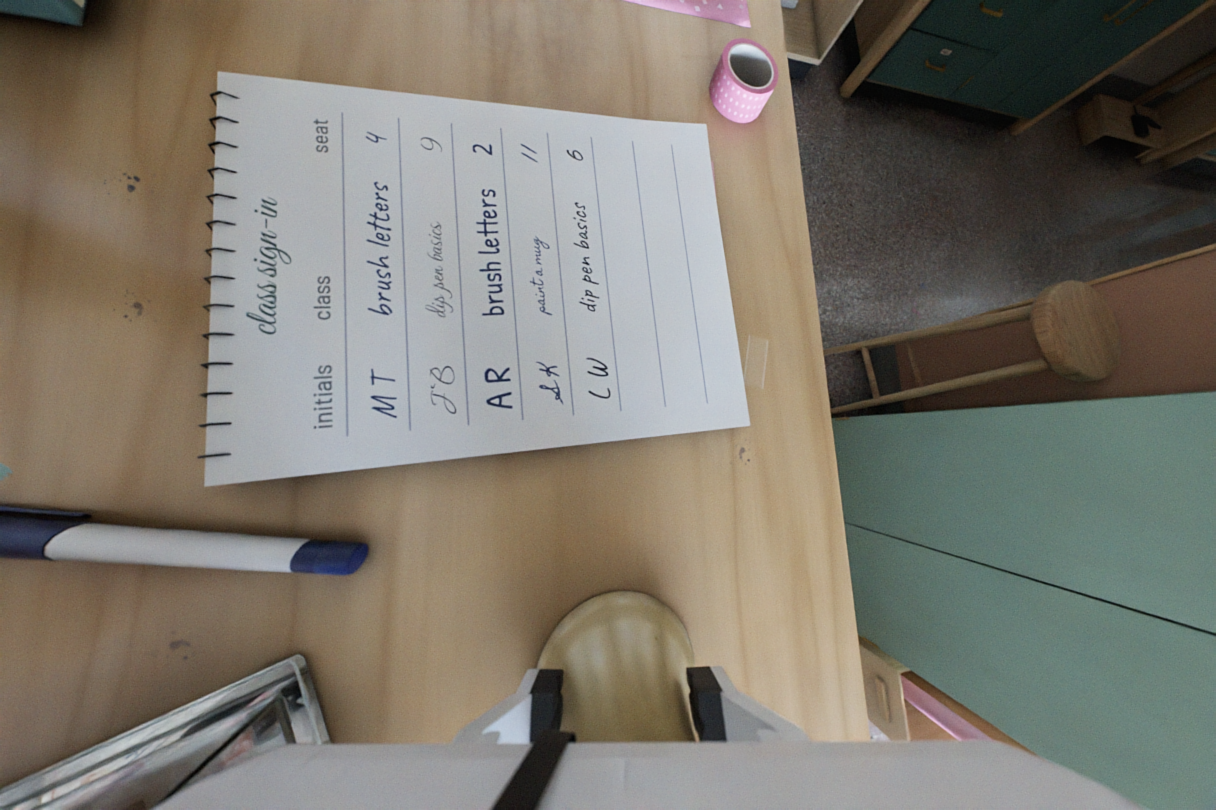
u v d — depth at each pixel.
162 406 0.109
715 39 0.180
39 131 0.111
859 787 0.052
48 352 0.104
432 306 0.123
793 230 0.174
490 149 0.136
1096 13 1.226
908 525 0.877
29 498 0.099
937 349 1.103
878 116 1.539
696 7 0.180
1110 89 1.926
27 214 0.108
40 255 0.107
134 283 0.111
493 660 0.119
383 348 0.117
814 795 0.051
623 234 0.144
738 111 0.171
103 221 0.112
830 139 1.454
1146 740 0.521
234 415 0.106
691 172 0.155
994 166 1.671
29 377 0.103
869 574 0.992
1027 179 1.715
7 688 0.093
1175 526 0.493
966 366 1.025
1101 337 0.697
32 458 0.100
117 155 0.115
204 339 0.113
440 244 0.126
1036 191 1.718
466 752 0.062
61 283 0.107
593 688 0.100
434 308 0.123
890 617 0.930
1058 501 0.609
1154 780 0.515
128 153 0.116
